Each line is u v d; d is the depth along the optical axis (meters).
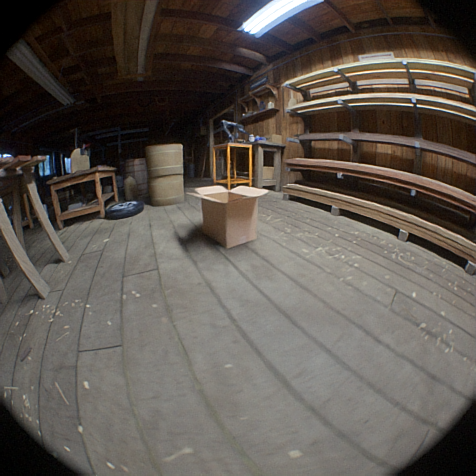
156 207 1.974
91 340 0.344
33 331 0.236
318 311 0.525
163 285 0.669
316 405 0.221
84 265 0.742
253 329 0.478
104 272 0.710
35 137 2.138
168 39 1.255
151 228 1.300
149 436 0.133
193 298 0.609
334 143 1.811
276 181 2.768
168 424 0.179
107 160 8.410
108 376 0.254
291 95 2.052
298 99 2.028
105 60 1.225
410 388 0.138
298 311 0.537
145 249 0.965
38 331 0.253
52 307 0.393
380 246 0.939
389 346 0.308
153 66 2.061
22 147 1.721
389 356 0.276
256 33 1.100
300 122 2.165
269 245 1.022
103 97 2.524
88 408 0.131
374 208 1.213
